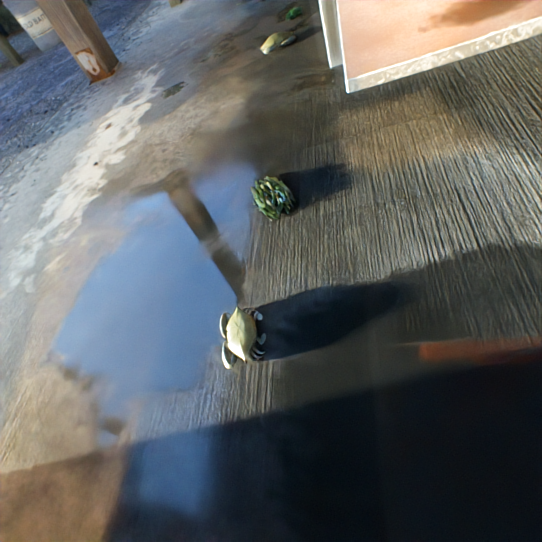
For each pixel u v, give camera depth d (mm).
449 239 523
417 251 529
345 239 588
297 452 412
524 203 518
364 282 524
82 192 1051
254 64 1214
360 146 728
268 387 474
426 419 388
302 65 1070
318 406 436
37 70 2569
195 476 434
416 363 428
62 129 1505
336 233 603
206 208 776
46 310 751
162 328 603
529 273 449
